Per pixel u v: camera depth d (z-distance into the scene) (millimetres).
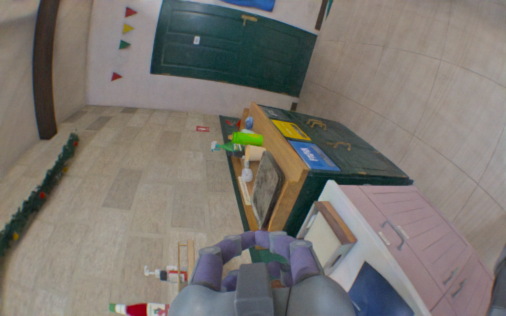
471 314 247
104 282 569
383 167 1073
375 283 461
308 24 2228
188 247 681
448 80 833
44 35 681
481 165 641
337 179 860
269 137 1112
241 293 64
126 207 961
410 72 1133
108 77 1917
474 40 556
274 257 971
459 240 616
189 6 1784
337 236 577
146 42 1867
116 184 1078
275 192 947
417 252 510
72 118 1586
